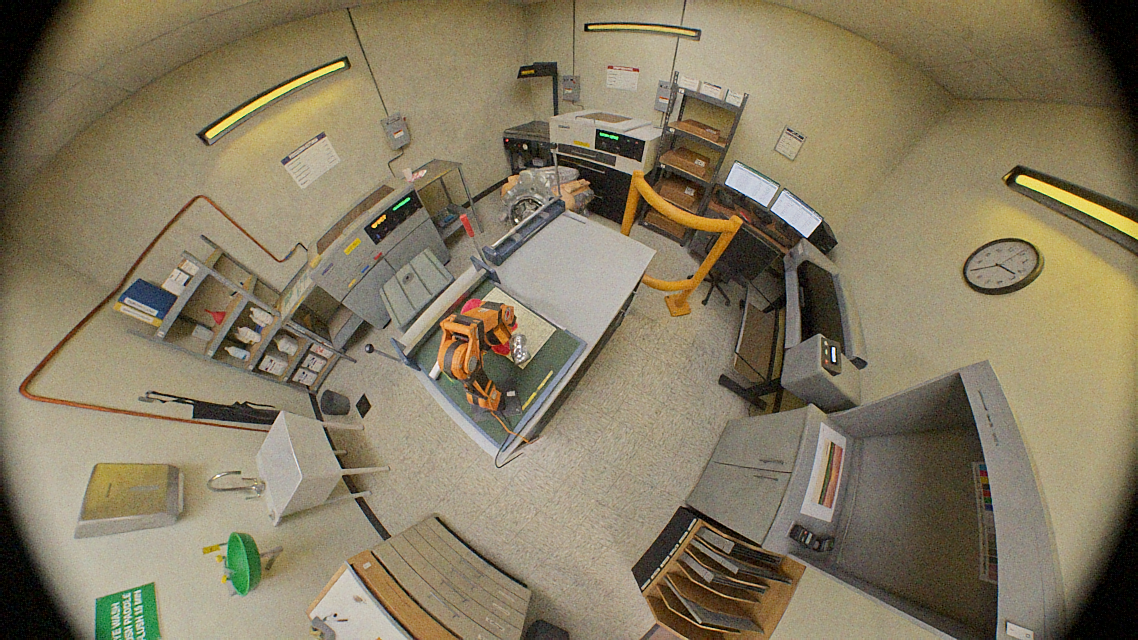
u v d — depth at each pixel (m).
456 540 0.829
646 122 1.764
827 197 1.075
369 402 1.409
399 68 0.843
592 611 0.595
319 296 1.398
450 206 2.337
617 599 0.652
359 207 1.382
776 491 0.500
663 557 0.726
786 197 1.313
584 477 1.247
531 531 1.010
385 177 1.518
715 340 1.764
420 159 1.736
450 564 0.596
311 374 1.277
